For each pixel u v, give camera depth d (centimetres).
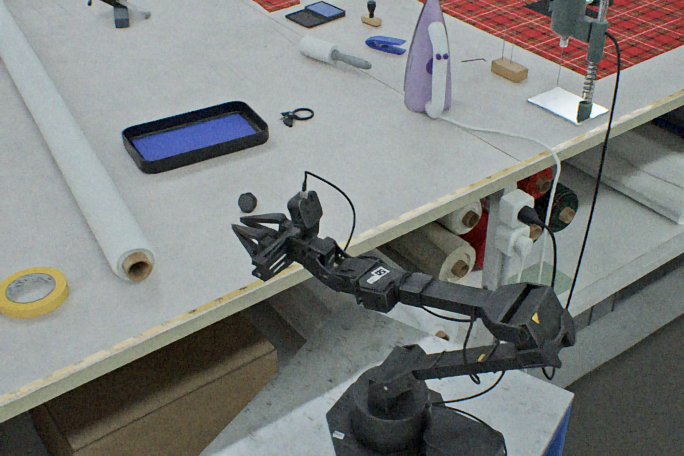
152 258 151.5
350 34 240.8
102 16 251.5
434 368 126.9
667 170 275.0
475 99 208.4
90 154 173.7
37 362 136.1
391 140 192.4
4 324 143.4
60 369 134.7
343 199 173.1
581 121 197.6
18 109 204.8
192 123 198.0
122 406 172.6
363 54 229.9
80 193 164.2
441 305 119.5
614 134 198.6
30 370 134.7
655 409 245.6
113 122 199.6
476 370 122.2
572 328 115.9
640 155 282.8
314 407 146.7
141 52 231.2
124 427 169.2
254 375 185.9
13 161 185.6
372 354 157.0
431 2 190.8
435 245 238.2
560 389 149.9
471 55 228.9
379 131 195.8
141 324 143.0
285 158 186.3
